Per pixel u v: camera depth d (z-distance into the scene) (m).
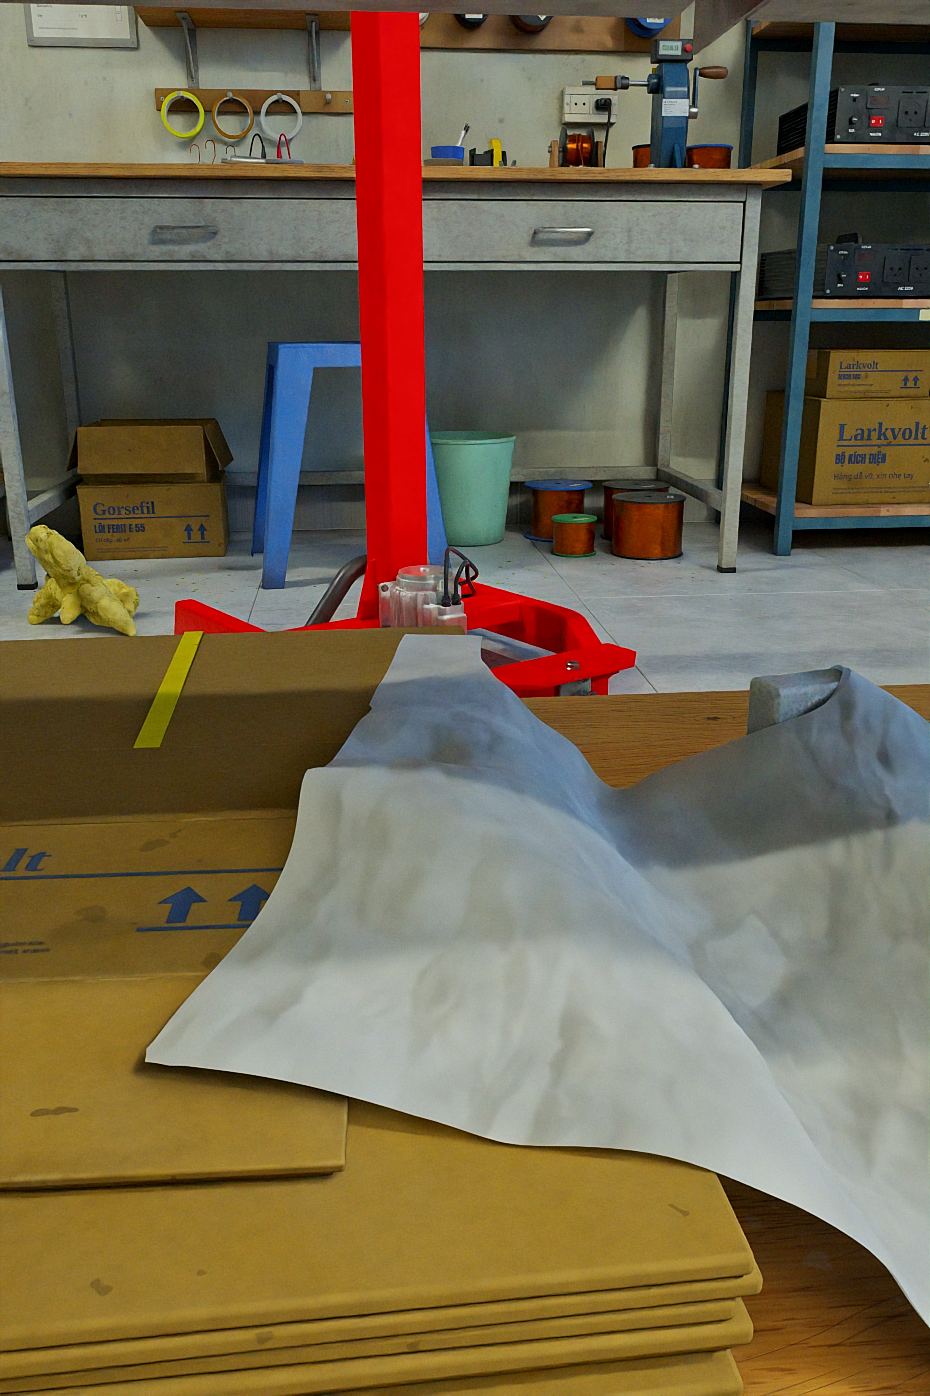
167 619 2.019
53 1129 0.283
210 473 2.550
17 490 2.180
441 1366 0.253
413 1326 0.248
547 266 2.156
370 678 0.662
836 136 2.314
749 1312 0.314
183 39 2.513
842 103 2.296
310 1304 0.243
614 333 2.799
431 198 2.097
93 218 2.051
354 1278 0.248
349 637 0.747
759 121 2.684
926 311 2.411
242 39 2.525
